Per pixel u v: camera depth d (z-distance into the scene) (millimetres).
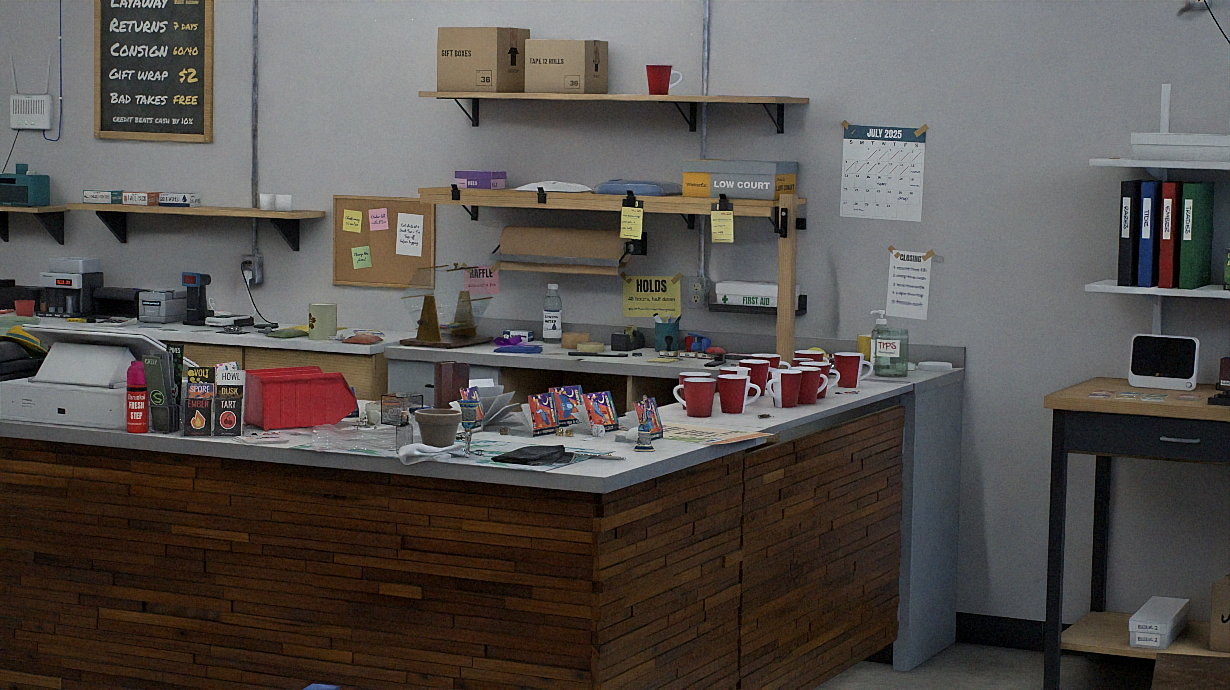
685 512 5976
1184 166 7230
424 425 5783
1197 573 7608
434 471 5699
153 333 8657
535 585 5624
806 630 6797
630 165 8341
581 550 5569
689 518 5997
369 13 8741
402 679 5798
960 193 7840
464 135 8613
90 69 9297
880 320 7766
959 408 7862
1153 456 7047
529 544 5628
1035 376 7783
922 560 7610
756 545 6429
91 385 6192
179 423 6107
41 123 9377
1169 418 7016
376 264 8802
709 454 6035
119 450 6120
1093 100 7627
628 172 8347
